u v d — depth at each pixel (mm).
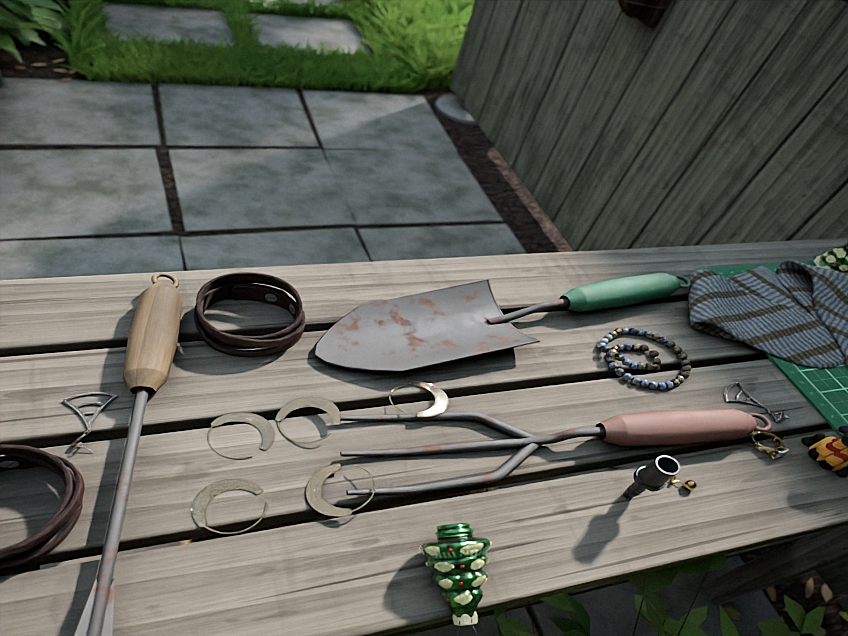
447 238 1713
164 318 433
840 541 868
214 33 2348
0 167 1601
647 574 532
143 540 355
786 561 953
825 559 893
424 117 2171
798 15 1065
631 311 563
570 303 528
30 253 1411
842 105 1010
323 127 2009
